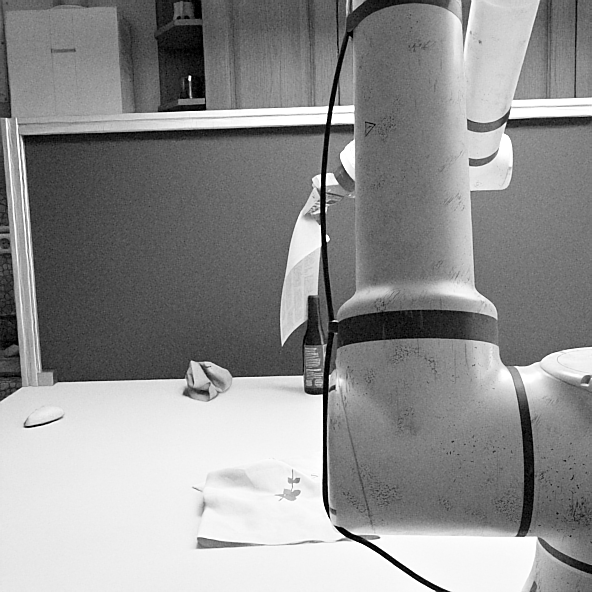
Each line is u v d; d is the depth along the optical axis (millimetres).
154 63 2504
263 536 991
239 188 1840
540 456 617
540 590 690
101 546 983
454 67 742
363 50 761
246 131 1822
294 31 2165
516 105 1765
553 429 622
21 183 1807
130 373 1906
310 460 1247
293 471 1152
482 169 1288
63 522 1061
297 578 884
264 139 1823
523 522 635
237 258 1863
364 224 724
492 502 626
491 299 1867
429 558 923
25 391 1828
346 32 792
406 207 697
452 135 721
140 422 1537
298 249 1538
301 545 968
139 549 971
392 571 894
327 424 652
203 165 1834
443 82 728
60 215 1855
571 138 1812
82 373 1908
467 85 1099
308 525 1018
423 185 699
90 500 1138
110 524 1050
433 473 626
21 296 1849
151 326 1889
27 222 1844
